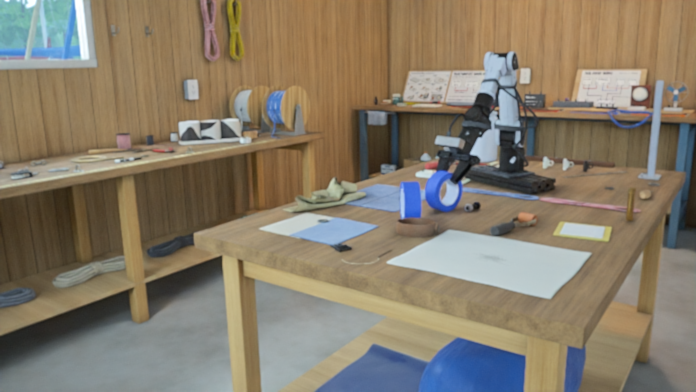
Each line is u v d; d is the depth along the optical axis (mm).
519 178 1908
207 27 3576
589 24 4303
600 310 1019
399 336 2125
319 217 1622
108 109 3136
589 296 1044
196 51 3578
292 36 4287
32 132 2813
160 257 3063
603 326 2166
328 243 1383
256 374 1599
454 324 1150
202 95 3659
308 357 2415
